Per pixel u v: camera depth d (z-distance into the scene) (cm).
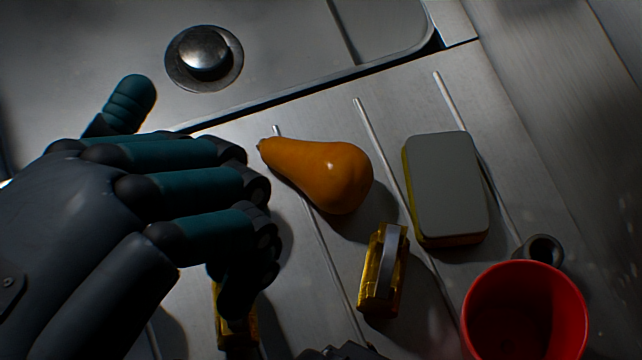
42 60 132.8
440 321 86.4
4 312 26.3
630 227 79.9
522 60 89.9
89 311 26.2
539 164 93.2
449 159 89.6
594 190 84.2
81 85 131.3
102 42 134.2
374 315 85.9
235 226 29.0
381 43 119.5
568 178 88.7
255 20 136.4
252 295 31.8
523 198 91.6
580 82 80.0
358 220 90.2
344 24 134.2
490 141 94.1
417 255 88.9
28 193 28.7
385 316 85.5
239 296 31.6
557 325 81.7
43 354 25.9
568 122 84.7
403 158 91.1
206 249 28.0
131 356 84.3
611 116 76.7
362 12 123.3
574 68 80.2
